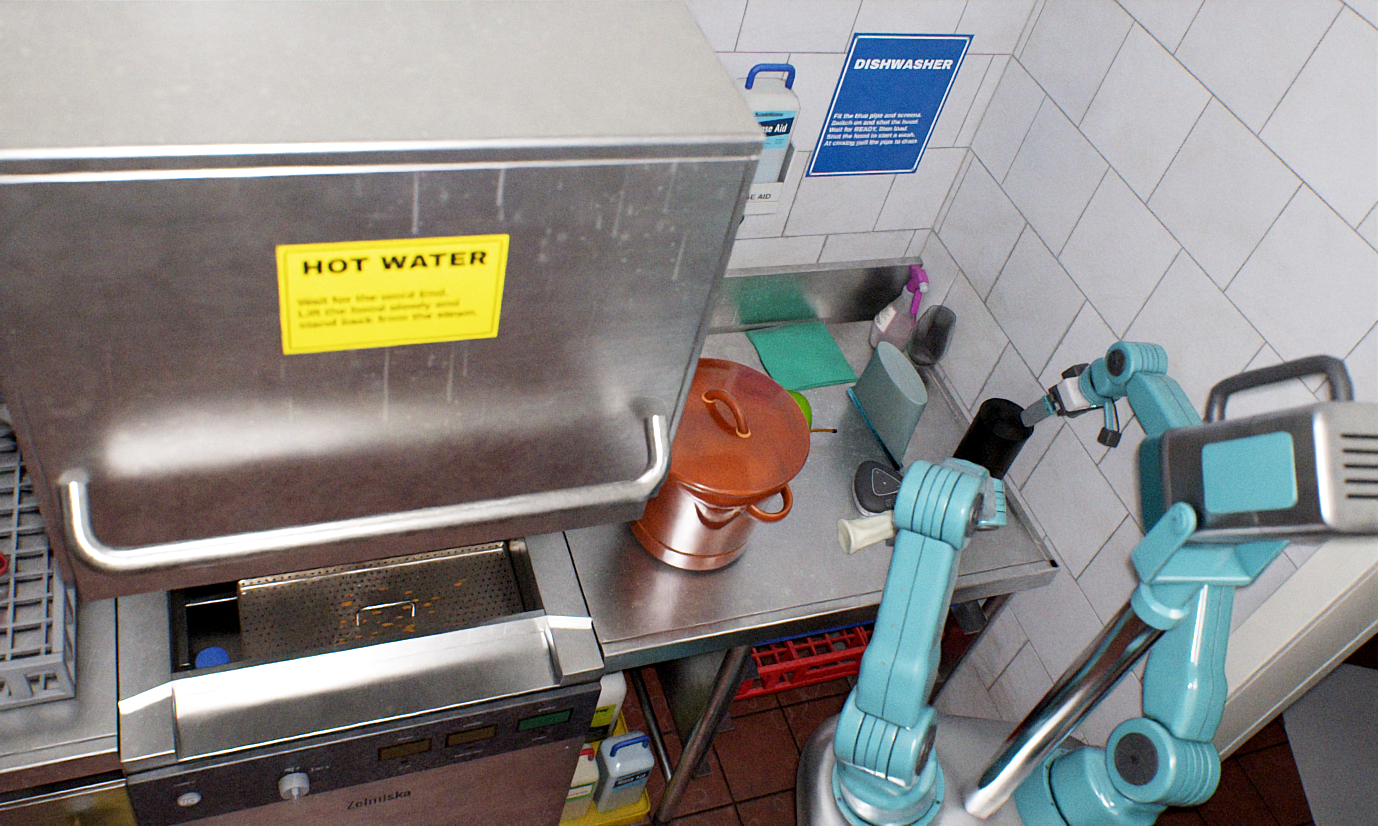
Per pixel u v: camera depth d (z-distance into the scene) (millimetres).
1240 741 1960
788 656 2301
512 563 1999
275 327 1040
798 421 1836
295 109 939
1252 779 2941
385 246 1011
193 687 1620
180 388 1058
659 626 1834
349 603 1903
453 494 1308
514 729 1788
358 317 1062
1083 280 1953
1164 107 1750
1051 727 1423
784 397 1867
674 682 2422
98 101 895
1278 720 3086
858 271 2345
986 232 2187
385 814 1877
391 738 1680
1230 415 1691
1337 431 987
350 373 1114
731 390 1835
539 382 1212
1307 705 3131
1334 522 976
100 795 1982
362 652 1694
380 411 1167
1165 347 1796
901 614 1397
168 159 880
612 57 1095
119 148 864
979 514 1399
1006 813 1617
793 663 2238
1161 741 1486
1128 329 1866
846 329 2429
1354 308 1488
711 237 1134
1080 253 1953
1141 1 1771
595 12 1147
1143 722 1515
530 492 1353
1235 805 2878
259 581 2027
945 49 2005
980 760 1668
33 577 1666
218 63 960
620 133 1011
